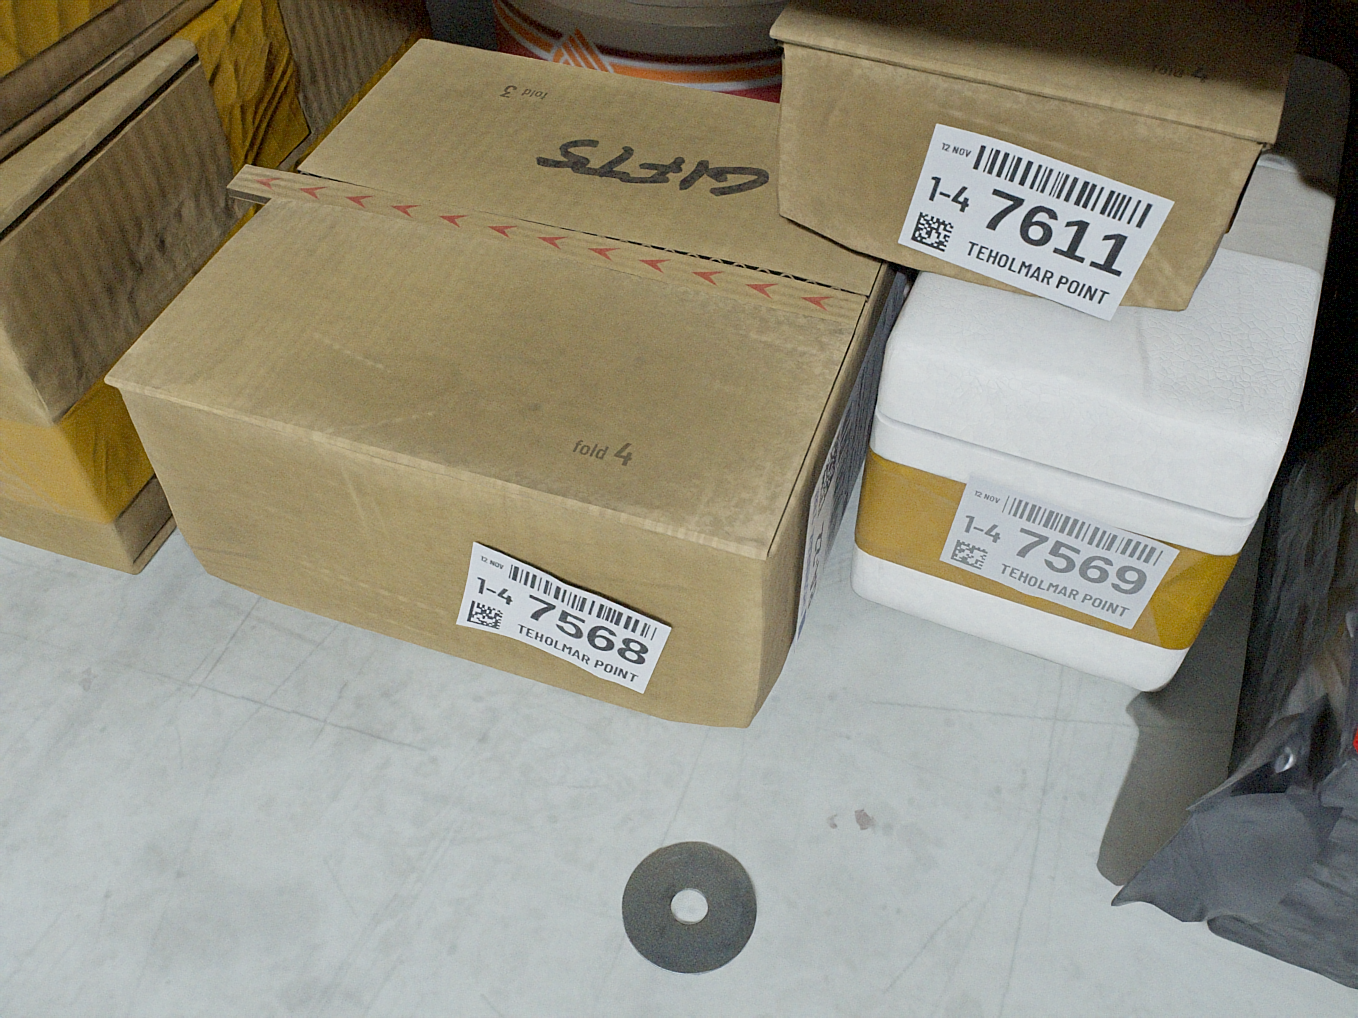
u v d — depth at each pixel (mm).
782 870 361
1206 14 316
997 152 312
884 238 349
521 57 468
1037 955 345
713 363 361
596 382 357
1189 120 289
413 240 394
